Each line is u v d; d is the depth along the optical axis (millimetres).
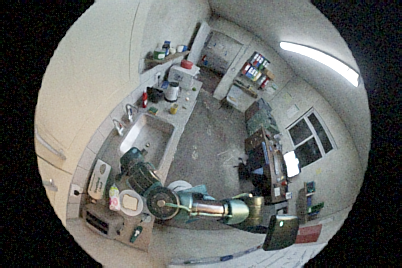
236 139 2559
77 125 114
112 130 598
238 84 2521
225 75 2601
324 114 940
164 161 736
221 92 3093
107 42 97
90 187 274
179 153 1746
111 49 126
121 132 661
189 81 1263
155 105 1007
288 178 1442
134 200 453
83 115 131
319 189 647
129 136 745
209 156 1957
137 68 302
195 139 2054
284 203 1108
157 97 945
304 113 1502
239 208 206
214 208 203
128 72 262
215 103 3114
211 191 1557
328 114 834
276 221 166
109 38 93
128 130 731
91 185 286
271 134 2104
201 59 4239
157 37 570
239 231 1019
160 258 227
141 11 100
